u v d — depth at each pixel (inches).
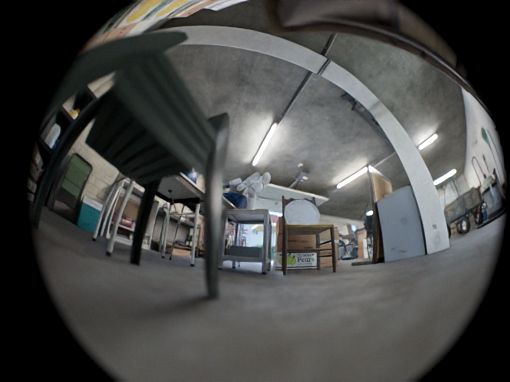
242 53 44.38
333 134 91.74
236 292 17.68
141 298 7.07
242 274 39.84
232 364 3.17
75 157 22.67
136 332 2.81
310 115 79.58
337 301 12.25
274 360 3.71
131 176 17.09
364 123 76.76
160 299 8.64
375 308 7.62
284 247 45.76
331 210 240.72
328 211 245.90
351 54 36.96
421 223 31.54
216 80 57.92
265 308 11.85
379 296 10.12
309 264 63.15
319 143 102.07
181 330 5.09
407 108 52.34
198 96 66.06
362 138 89.78
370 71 42.00
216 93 65.91
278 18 7.45
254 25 29.89
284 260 43.93
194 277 23.80
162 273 19.55
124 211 59.67
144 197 22.55
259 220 65.95
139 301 6.39
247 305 12.48
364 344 3.50
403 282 11.43
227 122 23.77
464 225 22.12
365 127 79.67
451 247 15.47
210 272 13.89
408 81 35.00
